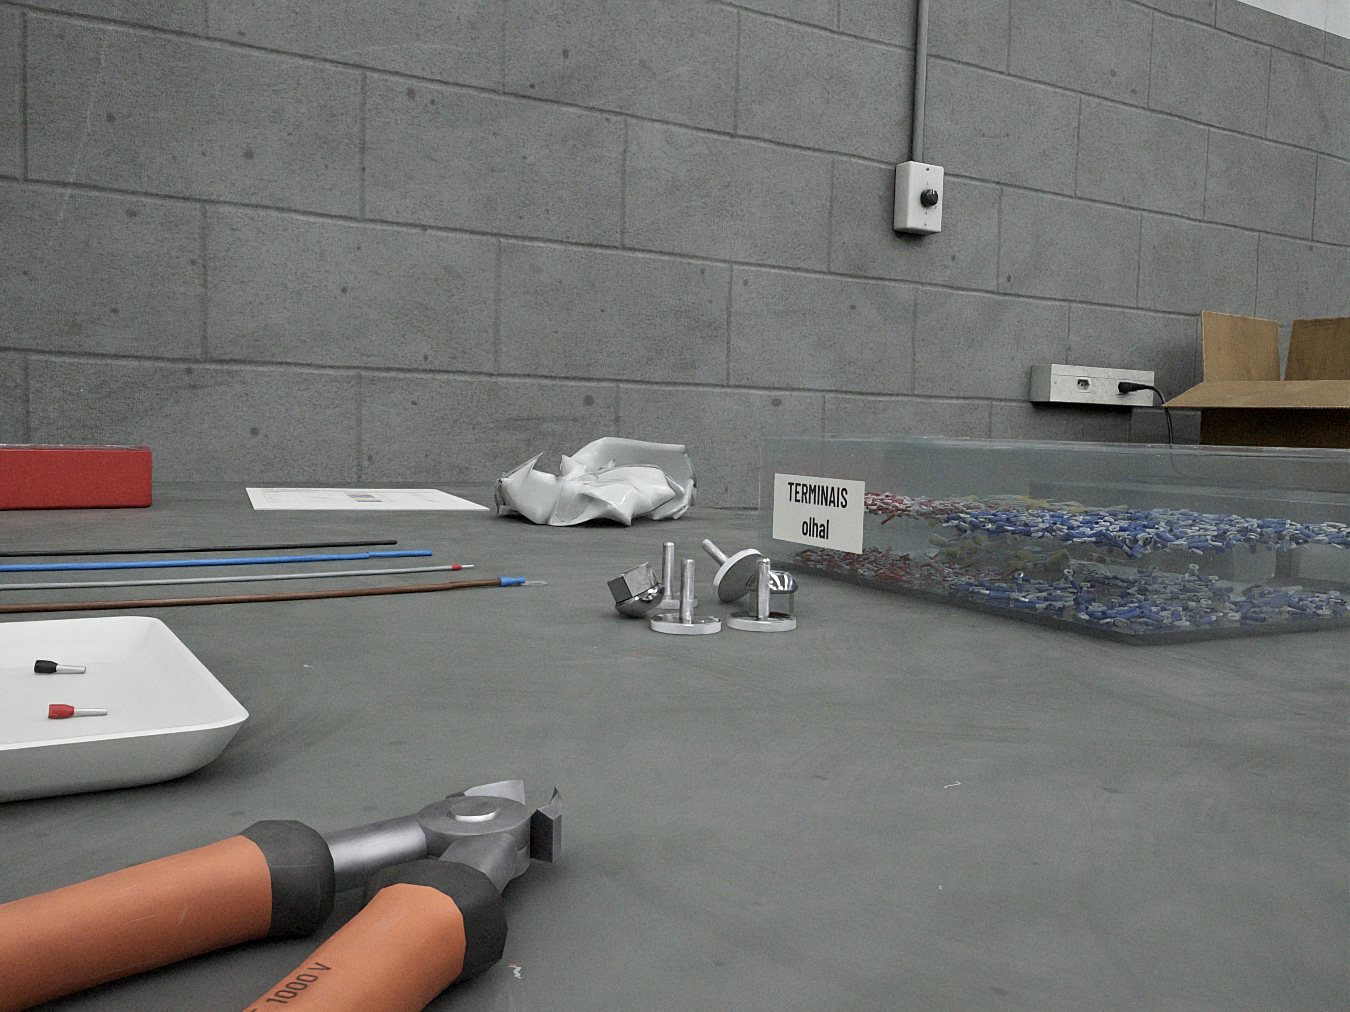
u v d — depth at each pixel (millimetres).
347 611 523
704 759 309
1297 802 287
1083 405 2366
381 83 1600
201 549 726
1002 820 267
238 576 623
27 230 1398
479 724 337
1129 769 311
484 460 1716
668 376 1865
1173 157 2453
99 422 1452
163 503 1087
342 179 1582
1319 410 2149
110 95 1433
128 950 175
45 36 1393
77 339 1433
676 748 318
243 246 1524
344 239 1589
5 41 1373
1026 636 511
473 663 421
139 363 1471
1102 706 383
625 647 459
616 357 1815
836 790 286
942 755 319
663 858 238
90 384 1444
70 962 169
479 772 292
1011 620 553
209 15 1483
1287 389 2145
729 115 1888
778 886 225
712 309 1898
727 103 1885
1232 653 485
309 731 325
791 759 311
